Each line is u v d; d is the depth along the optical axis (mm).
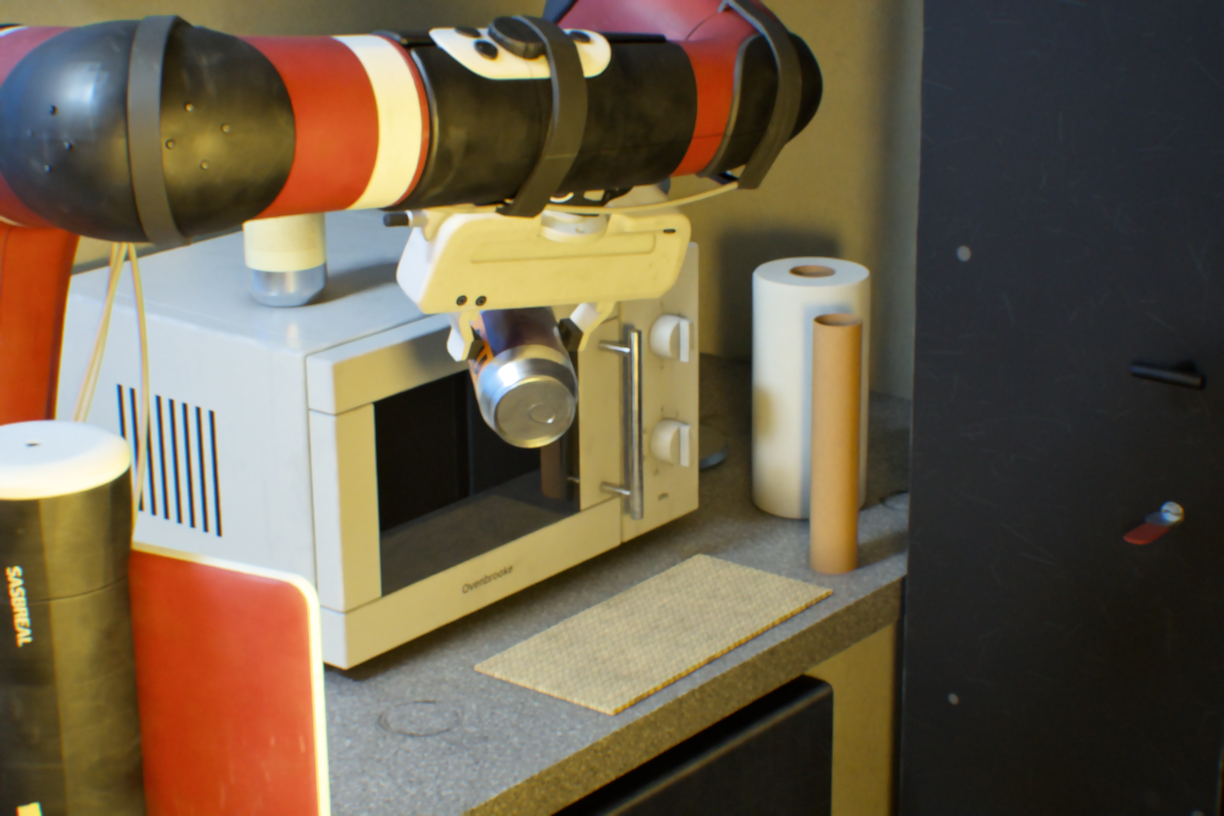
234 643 1095
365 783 1806
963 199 1968
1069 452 1964
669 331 2172
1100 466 1949
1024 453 1991
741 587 2140
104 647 1099
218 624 1096
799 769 2102
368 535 1951
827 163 2661
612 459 2177
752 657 2013
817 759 2122
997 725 2076
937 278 2003
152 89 1154
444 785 1802
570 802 1857
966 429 2021
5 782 1110
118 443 1102
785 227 2719
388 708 1927
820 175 2671
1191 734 1957
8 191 1234
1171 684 1957
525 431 1629
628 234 1632
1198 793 1967
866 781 2274
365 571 1956
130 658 1116
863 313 2266
